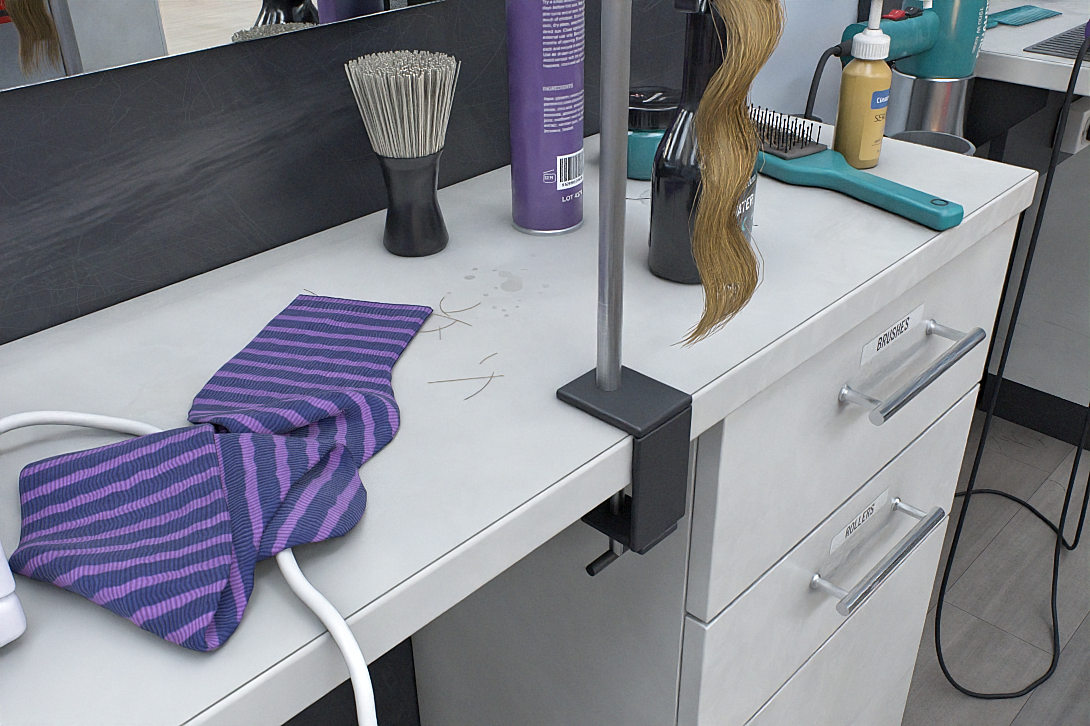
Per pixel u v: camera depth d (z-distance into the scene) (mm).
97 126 599
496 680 893
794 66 1187
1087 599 1621
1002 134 1201
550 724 856
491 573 460
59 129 584
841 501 772
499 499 467
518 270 677
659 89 837
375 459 495
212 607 387
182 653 388
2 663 385
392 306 626
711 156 426
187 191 655
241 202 686
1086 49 1072
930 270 724
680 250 642
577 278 665
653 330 603
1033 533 1760
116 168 616
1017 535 1756
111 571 405
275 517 429
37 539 434
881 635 973
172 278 668
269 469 447
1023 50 1157
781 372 606
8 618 381
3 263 587
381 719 993
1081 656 1518
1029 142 1260
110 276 637
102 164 609
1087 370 1907
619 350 524
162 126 628
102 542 426
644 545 545
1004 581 1659
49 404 542
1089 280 1843
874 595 914
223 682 376
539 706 858
